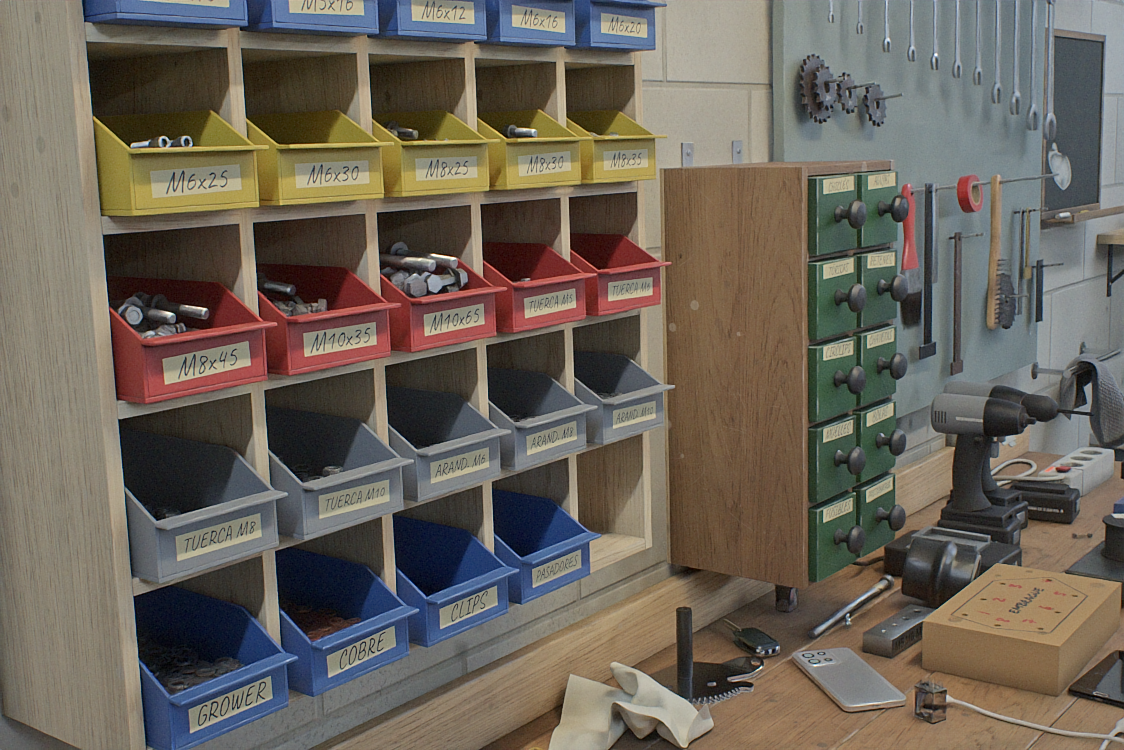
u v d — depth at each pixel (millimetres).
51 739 1065
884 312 1706
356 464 1092
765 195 1573
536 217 1262
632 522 1399
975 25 2309
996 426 2022
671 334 1683
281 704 993
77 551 928
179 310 965
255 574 1008
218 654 1040
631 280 1289
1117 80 3031
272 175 955
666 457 1715
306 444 1128
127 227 889
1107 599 1679
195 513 915
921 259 2209
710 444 1671
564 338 1263
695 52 1700
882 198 1676
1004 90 2433
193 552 920
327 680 1023
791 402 1591
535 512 1308
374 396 1078
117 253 1058
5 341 947
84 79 857
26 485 958
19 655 999
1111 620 1702
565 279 1188
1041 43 2560
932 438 2375
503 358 1313
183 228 1001
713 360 1650
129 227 891
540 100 1239
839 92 1903
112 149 862
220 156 908
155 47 919
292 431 1137
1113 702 1504
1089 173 2883
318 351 994
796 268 1561
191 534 918
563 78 1231
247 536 955
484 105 1282
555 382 1268
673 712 1458
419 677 1391
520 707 1493
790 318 1576
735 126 1788
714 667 1633
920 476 2297
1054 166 2708
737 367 1630
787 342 1583
